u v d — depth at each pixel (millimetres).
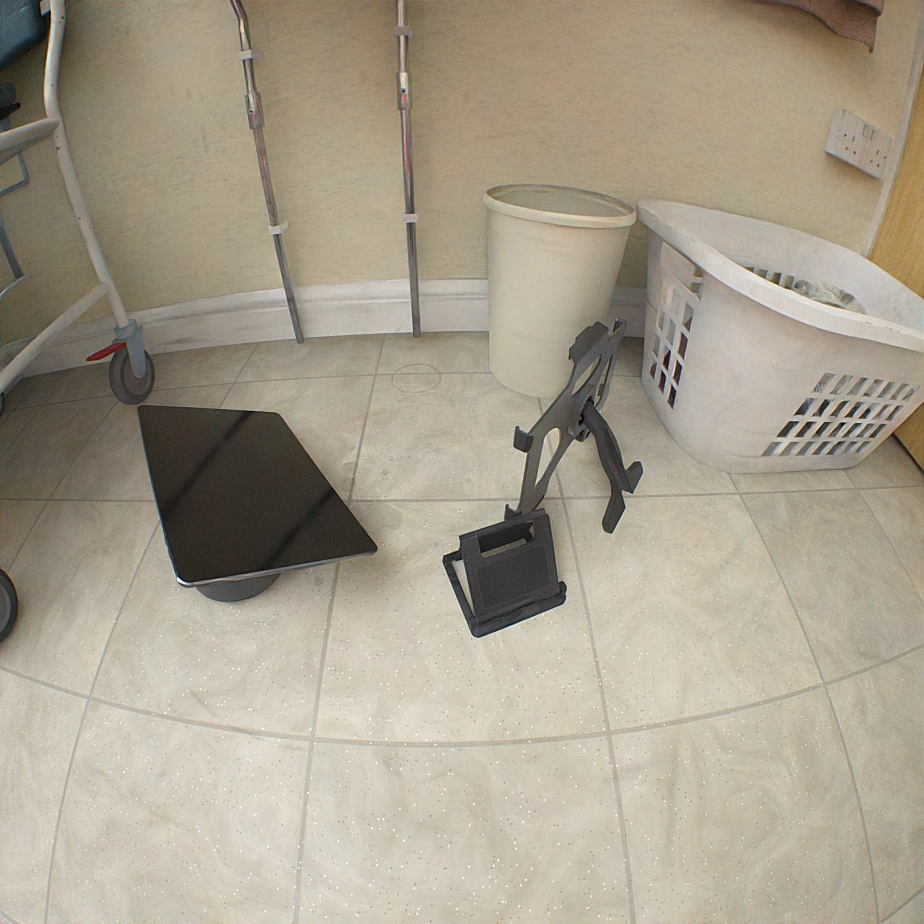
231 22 363
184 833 238
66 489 483
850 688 300
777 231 525
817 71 364
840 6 246
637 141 509
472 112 492
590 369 607
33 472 507
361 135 510
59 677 308
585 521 454
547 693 331
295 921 206
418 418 572
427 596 395
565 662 349
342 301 693
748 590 387
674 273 577
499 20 397
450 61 440
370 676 342
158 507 277
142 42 348
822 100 397
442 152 534
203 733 297
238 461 375
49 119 295
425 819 265
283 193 562
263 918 204
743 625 361
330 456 523
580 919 210
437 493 482
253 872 227
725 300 359
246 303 678
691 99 451
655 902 211
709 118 467
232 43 387
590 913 212
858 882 174
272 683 333
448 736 309
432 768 291
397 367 659
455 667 348
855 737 266
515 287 496
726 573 403
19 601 357
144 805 246
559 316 501
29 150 405
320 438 546
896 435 555
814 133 442
